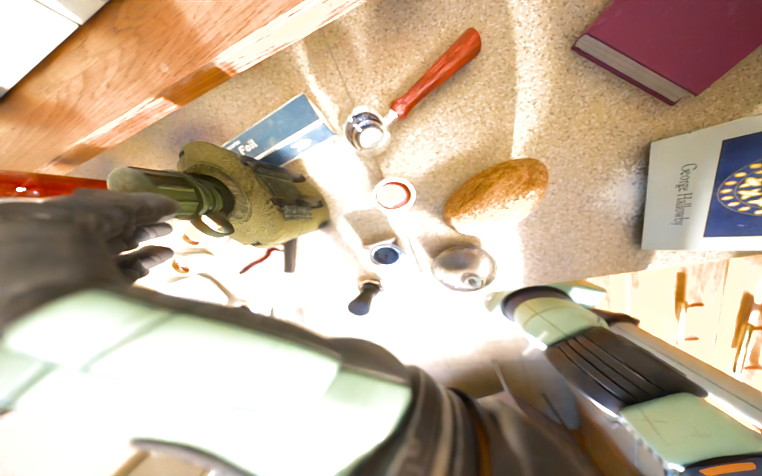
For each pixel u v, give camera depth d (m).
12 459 0.840
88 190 0.060
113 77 0.231
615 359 0.252
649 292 0.610
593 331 0.296
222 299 0.429
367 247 0.324
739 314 0.433
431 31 0.224
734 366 0.441
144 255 0.103
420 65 0.237
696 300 0.500
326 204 0.314
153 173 0.126
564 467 0.053
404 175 0.289
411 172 0.286
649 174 0.232
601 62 0.211
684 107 0.216
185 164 0.170
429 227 0.314
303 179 0.261
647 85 0.212
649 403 0.225
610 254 0.288
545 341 0.350
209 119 0.302
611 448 1.169
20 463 0.851
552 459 0.053
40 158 0.295
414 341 1.581
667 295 0.564
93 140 0.276
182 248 0.416
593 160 0.247
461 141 0.261
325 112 0.273
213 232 0.160
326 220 0.311
